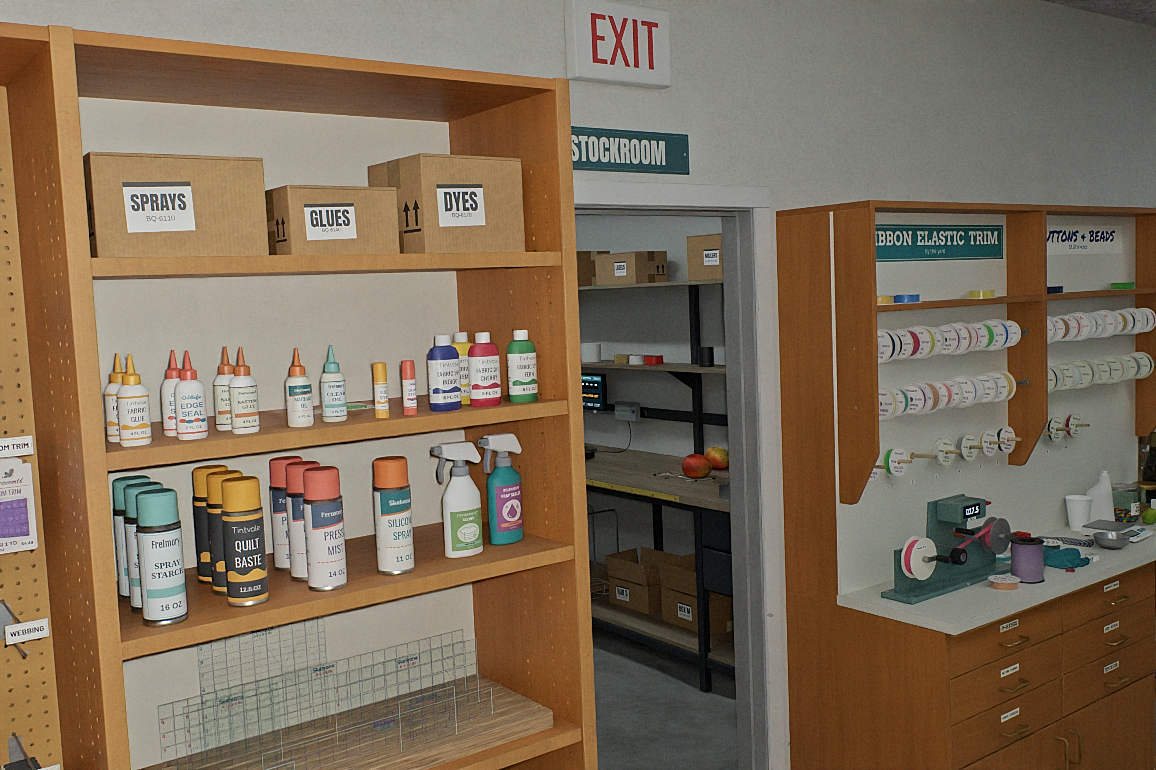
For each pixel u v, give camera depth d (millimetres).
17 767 1778
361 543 2156
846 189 3378
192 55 1601
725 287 3239
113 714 1565
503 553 2022
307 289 2133
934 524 3136
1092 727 3316
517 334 2034
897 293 3205
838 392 3055
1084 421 3876
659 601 5516
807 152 3264
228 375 1780
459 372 1955
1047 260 3687
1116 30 4319
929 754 2907
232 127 2031
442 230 1933
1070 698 3231
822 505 3137
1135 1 4058
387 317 2239
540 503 2143
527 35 2645
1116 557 3392
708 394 5741
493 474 2084
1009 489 3605
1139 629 3471
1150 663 3525
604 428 6495
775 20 3159
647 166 2885
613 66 2750
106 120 1898
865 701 3069
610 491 5307
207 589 1853
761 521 3210
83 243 1515
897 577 3043
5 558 1791
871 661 3040
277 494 1942
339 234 1829
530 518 2177
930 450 3334
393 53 2433
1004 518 3594
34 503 1813
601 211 2865
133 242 1624
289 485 1875
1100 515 3782
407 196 1947
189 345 2000
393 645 2279
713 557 4744
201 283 2009
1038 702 3125
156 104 1948
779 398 3235
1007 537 3245
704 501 4699
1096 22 4226
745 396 3209
